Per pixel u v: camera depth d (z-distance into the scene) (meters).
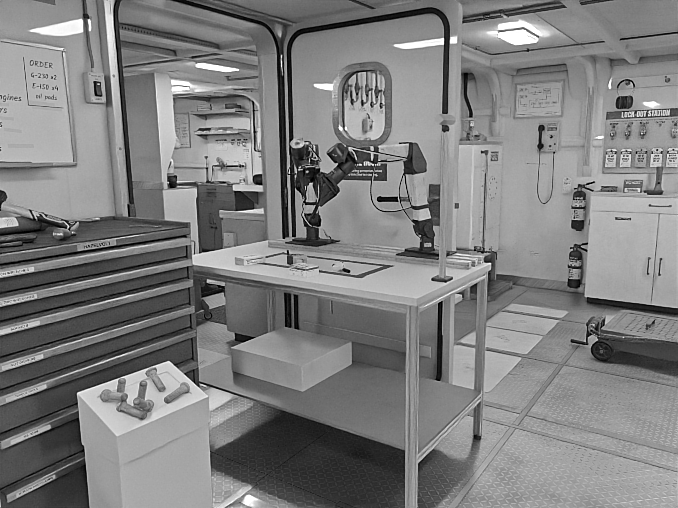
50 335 1.674
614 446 2.404
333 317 3.141
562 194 4.919
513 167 5.120
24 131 1.995
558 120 4.846
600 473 2.206
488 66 4.426
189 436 1.720
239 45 3.561
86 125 2.189
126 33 3.159
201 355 3.517
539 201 5.037
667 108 4.387
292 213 3.179
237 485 2.143
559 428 2.558
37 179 2.054
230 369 2.685
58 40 2.074
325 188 2.187
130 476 1.571
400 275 2.130
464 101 5.237
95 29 2.187
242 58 4.217
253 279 2.199
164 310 2.016
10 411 1.601
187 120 7.407
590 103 4.630
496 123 5.085
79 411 1.637
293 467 2.259
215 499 2.060
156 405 1.675
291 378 2.449
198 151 7.390
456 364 3.322
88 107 2.189
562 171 4.890
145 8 2.716
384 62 2.725
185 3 2.511
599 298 4.602
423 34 2.593
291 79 3.047
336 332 3.130
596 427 2.567
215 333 3.949
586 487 2.116
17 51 1.955
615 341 3.339
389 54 2.704
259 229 3.498
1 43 1.912
